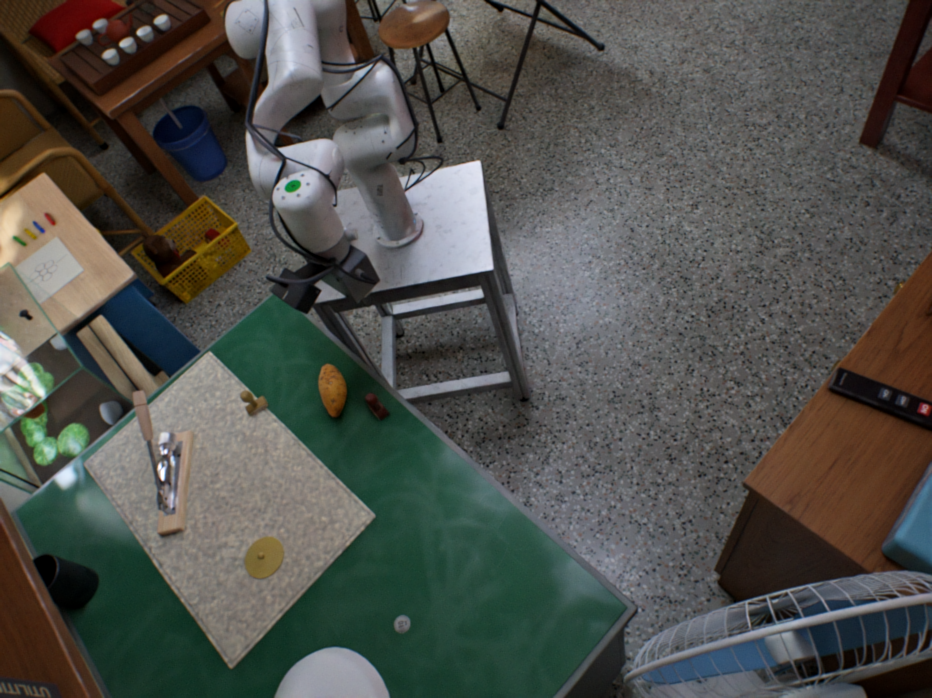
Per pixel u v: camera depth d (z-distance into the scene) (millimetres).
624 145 2518
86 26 2948
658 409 1927
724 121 2482
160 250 2409
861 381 1113
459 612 1023
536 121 2689
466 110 2813
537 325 2165
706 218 2258
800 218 2181
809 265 2080
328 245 1002
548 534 1062
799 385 1879
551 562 1035
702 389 1932
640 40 2832
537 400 2020
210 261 2505
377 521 1128
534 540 1058
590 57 2837
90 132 3112
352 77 1253
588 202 2402
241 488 1210
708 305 2077
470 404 2059
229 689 1029
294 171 977
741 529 1271
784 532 1128
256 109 996
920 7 1853
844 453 1072
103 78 2291
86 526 1237
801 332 1965
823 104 2428
